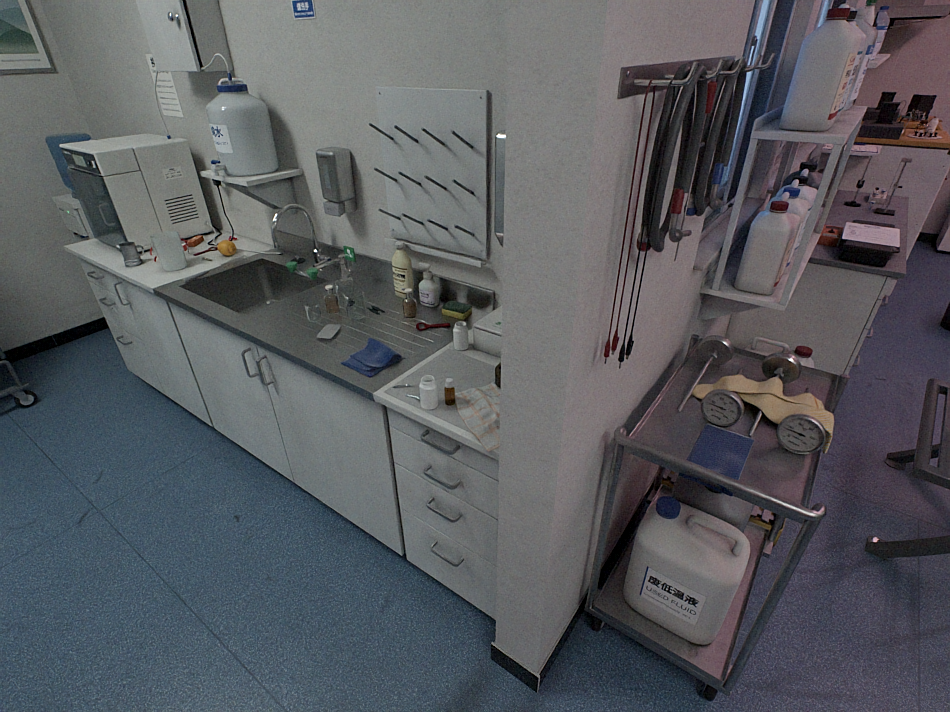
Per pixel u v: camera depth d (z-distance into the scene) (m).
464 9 1.423
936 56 4.344
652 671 1.602
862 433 2.550
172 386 2.637
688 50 0.929
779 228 1.545
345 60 1.755
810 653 1.641
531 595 1.350
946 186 4.659
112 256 2.439
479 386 1.451
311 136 2.027
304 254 2.386
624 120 0.796
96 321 3.600
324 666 1.633
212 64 2.059
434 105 1.601
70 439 2.618
